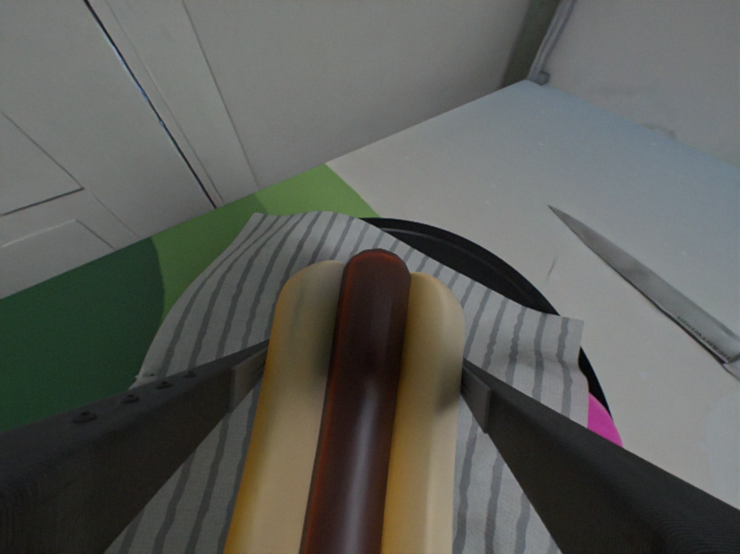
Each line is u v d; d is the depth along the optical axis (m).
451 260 0.301
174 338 0.221
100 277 0.274
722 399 0.235
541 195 0.374
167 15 0.264
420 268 0.292
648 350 0.257
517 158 0.420
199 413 0.055
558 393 0.187
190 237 0.307
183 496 0.171
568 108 0.518
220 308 0.240
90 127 0.295
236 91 0.354
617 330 0.267
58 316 0.250
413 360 0.078
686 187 0.398
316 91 0.420
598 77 0.506
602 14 0.462
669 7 0.406
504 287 0.285
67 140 0.291
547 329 0.251
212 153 0.374
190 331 0.226
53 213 0.330
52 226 0.338
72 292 0.264
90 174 0.322
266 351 0.086
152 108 0.343
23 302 0.256
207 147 0.365
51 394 0.215
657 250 0.327
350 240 0.300
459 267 0.297
